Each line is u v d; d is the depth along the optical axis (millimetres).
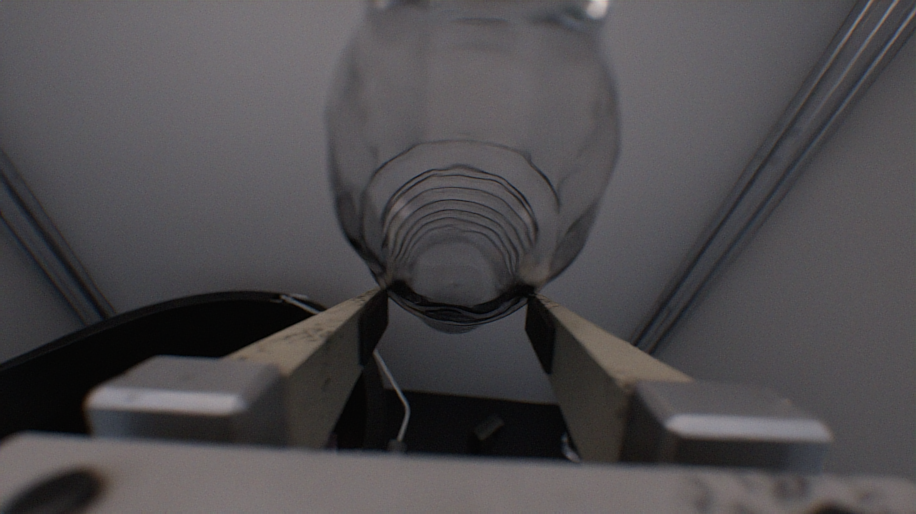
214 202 362
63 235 393
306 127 312
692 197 346
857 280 250
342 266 412
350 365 90
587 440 70
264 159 331
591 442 68
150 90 295
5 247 362
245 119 309
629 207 355
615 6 253
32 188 356
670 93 288
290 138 318
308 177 342
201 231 385
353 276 421
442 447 501
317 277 423
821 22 255
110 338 304
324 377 72
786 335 296
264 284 433
